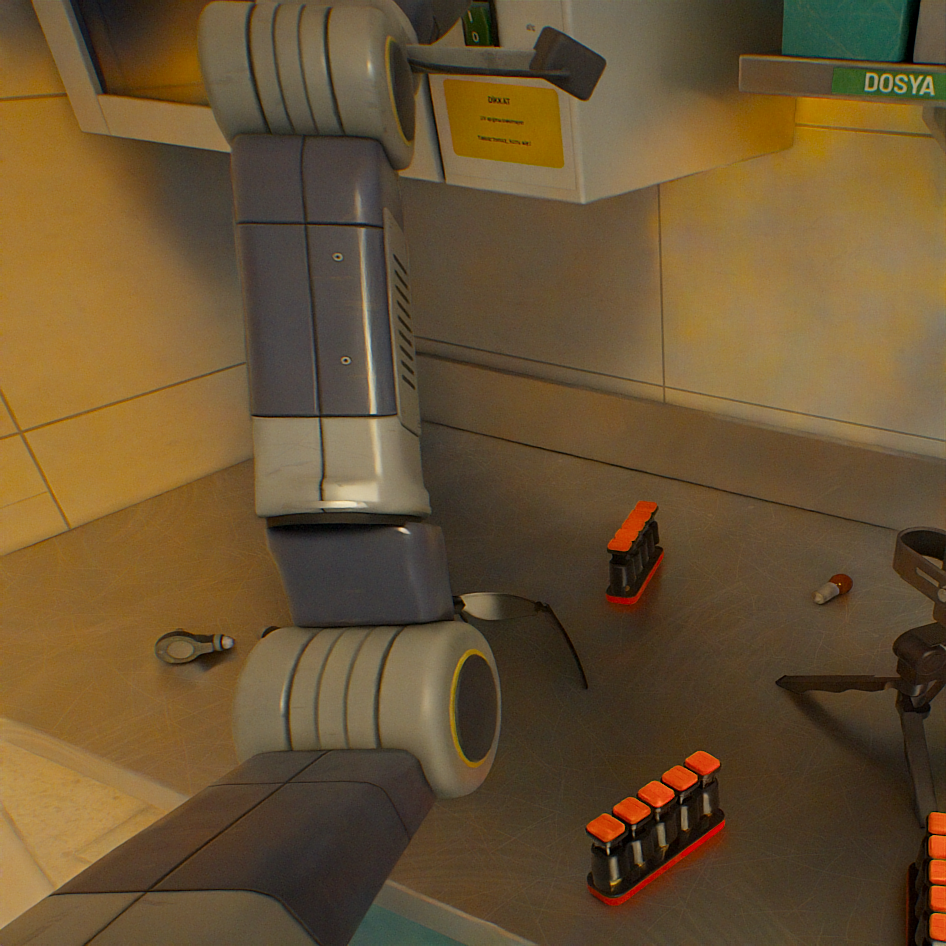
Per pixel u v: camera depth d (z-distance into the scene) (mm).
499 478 1173
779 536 1069
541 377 1198
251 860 315
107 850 1166
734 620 928
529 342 1177
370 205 406
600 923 631
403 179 1122
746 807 720
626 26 660
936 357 967
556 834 694
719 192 967
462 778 437
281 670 420
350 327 405
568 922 631
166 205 1021
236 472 1167
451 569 994
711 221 988
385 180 418
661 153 738
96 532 1039
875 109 864
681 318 1067
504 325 1179
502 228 1102
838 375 1024
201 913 286
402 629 444
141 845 329
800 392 1055
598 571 998
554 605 943
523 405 1220
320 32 396
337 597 437
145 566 985
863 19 565
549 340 1163
